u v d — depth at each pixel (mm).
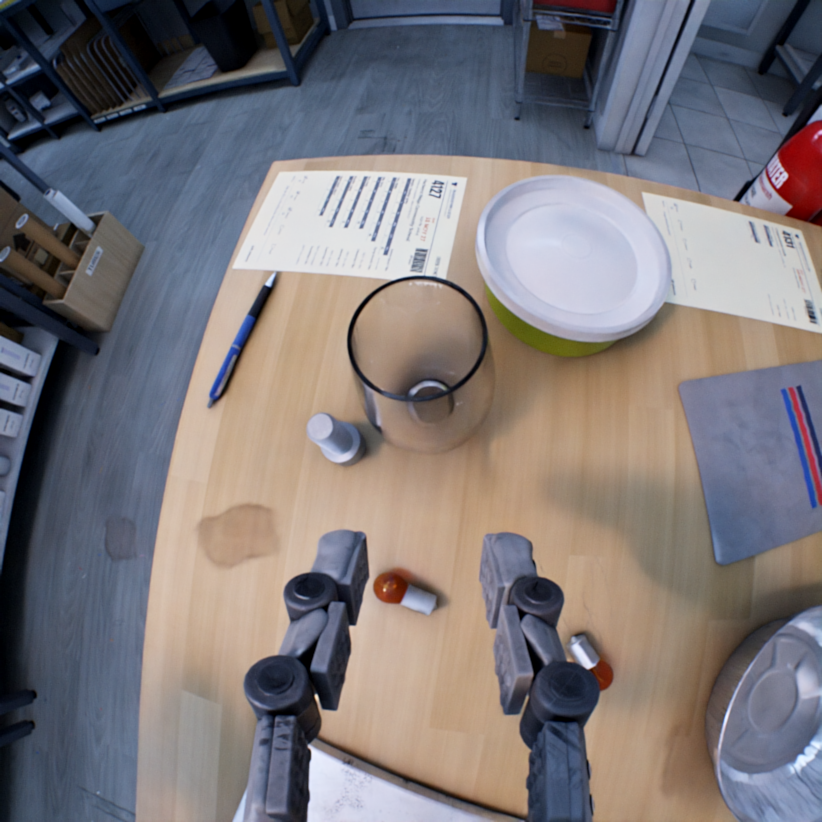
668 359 304
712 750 195
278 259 366
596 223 284
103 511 1161
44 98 1794
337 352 333
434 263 347
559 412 302
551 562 273
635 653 247
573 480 287
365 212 371
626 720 233
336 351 333
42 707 979
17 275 1087
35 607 1087
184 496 313
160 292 1377
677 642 245
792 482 263
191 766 248
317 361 332
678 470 280
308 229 373
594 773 224
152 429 1221
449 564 281
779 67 1458
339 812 219
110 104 1693
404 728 249
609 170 1336
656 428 290
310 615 82
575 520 280
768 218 334
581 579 268
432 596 265
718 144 1353
